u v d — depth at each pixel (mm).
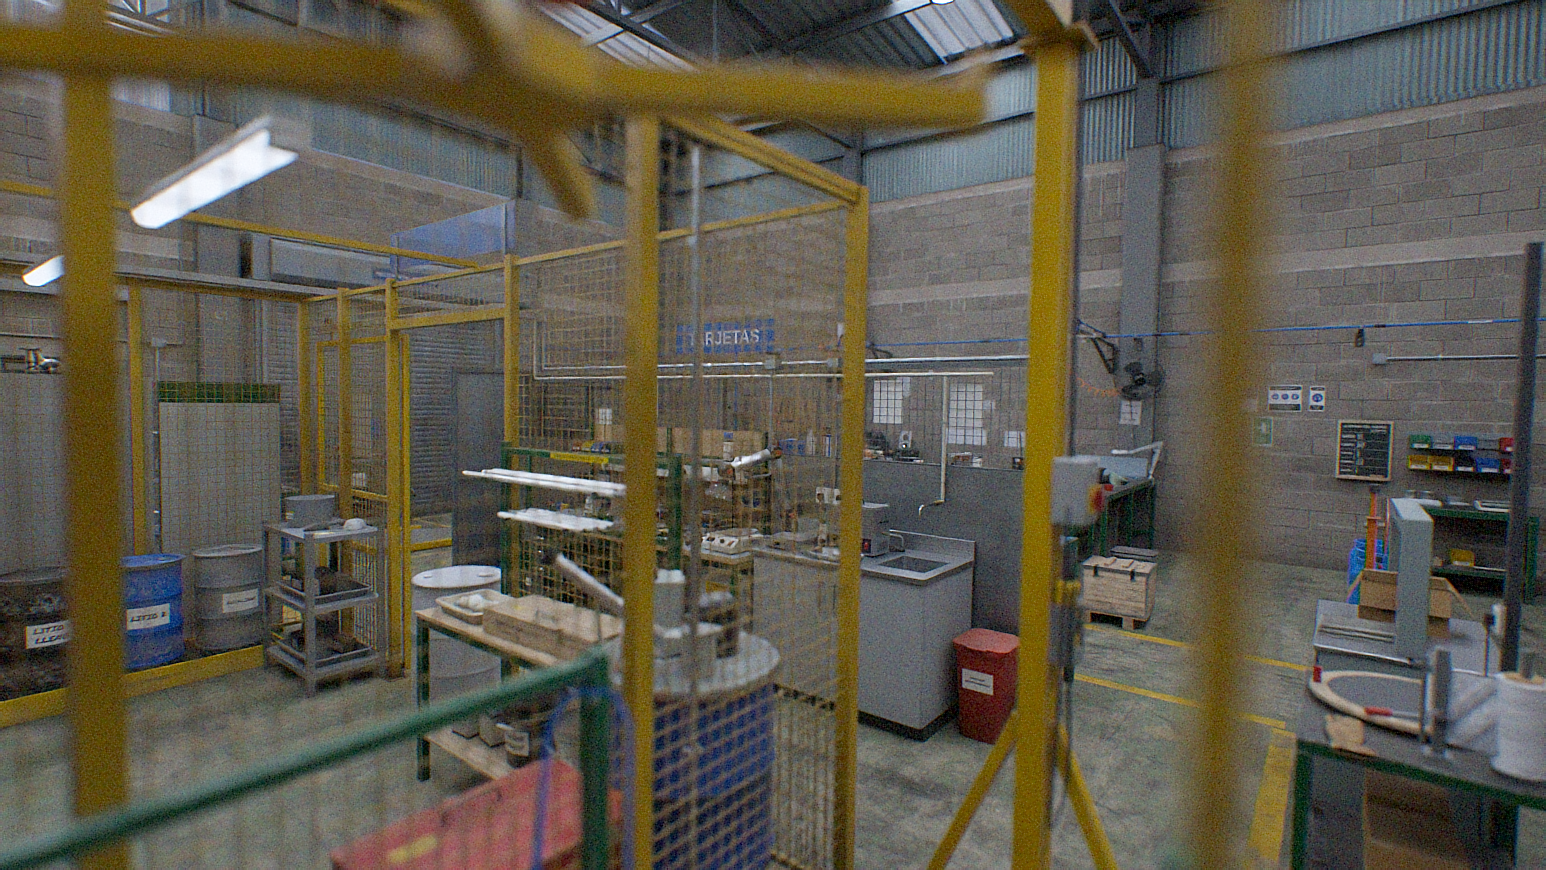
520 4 651
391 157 9928
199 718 3818
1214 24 8307
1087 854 2782
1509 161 6890
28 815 2926
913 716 3630
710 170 13135
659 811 2072
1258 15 305
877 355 10705
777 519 4937
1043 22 1745
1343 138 7643
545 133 718
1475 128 7025
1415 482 7356
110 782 930
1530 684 1976
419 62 618
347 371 4738
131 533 4557
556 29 608
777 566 4139
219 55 608
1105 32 9028
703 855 2087
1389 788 2528
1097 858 1812
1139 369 8296
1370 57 7485
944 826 2951
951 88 683
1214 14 8306
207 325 8243
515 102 643
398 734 1068
